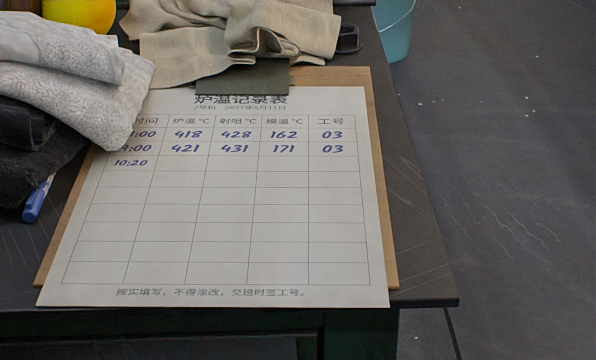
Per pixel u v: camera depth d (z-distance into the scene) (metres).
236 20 0.834
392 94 0.783
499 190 2.152
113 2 0.850
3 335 0.584
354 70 0.817
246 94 0.771
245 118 0.737
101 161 0.677
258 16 0.814
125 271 0.563
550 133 2.392
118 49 0.782
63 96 0.657
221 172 0.665
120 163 0.675
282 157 0.684
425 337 1.710
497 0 3.226
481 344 1.694
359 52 0.858
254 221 0.611
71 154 0.667
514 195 2.134
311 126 0.726
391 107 0.762
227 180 0.655
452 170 2.229
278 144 0.700
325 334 0.599
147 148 0.694
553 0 3.229
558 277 1.868
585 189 2.157
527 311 1.776
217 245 0.587
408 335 1.714
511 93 2.593
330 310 0.548
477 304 1.793
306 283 0.554
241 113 0.744
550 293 1.823
